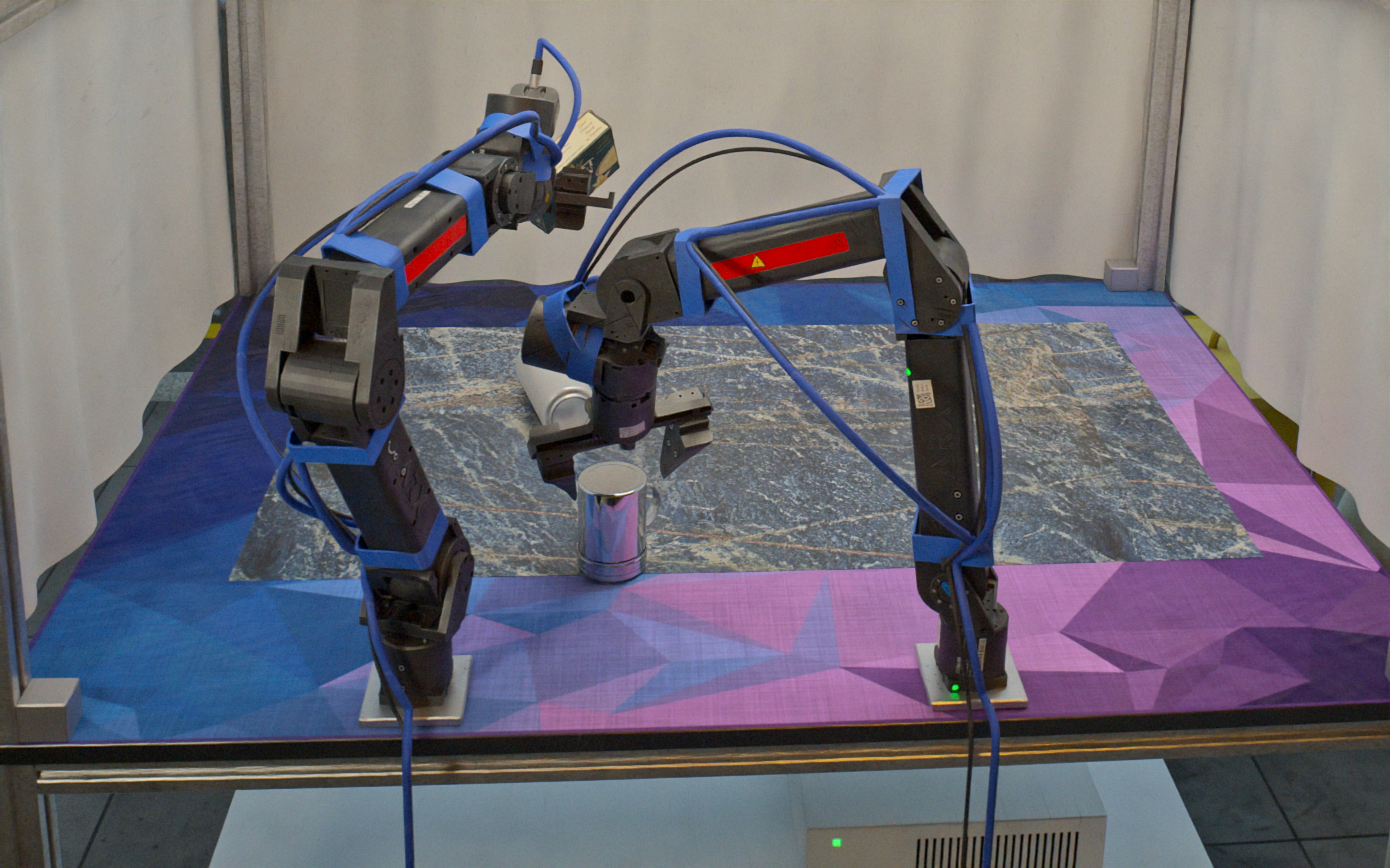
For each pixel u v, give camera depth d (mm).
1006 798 1972
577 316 1357
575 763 1331
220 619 1437
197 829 2315
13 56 1404
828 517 1648
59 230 1512
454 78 2151
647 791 2112
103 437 1659
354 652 1399
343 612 1456
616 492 1500
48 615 1431
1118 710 1357
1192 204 2195
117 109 1668
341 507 1632
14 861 1296
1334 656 1439
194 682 1348
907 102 2240
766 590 1517
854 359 2020
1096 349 2072
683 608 1483
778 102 2209
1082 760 1371
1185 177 2213
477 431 1801
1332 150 1749
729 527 1623
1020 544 1609
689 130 2218
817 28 2184
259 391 1877
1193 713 1359
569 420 1786
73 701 1278
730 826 2053
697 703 1349
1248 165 2002
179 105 1886
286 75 2130
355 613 1455
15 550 1258
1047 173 2274
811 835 1912
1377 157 1666
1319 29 1825
